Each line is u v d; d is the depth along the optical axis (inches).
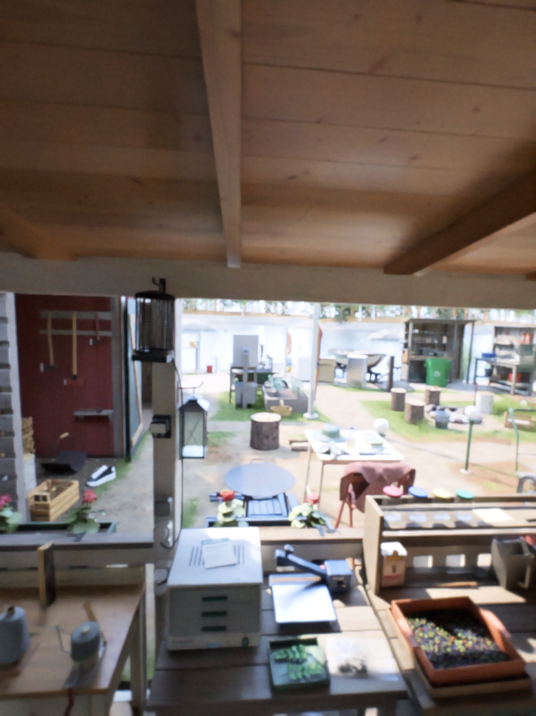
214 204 41.92
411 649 43.87
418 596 53.50
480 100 24.74
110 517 122.05
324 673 41.23
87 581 54.95
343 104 25.38
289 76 23.00
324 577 53.94
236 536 52.07
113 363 166.60
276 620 48.47
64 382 162.47
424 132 28.25
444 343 421.57
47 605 50.79
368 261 63.70
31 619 48.76
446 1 18.08
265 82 23.53
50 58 22.00
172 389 52.26
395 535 58.44
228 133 22.26
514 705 38.87
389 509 57.22
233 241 42.44
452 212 42.76
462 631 46.57
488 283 54.63
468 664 41.77
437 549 60.33
